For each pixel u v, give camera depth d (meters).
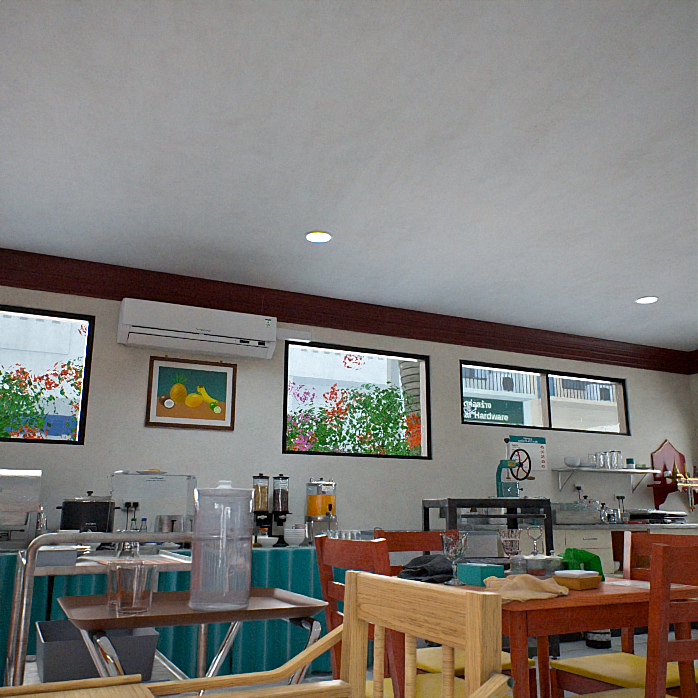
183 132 3.133
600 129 3.096
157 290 4.980
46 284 4.653
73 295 4.736
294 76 2.727
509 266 4.823
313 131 3.121
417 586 0.935
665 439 7.041
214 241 4.396
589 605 1.920
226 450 4.989
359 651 1.072
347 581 1.110
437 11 2.370
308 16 2.396
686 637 2.098
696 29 2.454
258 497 4.824
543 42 2.524
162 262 4.770
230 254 4.617
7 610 3.566
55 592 3.636
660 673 1.623
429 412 5.857
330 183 3.614
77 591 3.703
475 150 3.279
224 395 5.059
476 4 2.337
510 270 4.902
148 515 4.659
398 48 2.560
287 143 3.223
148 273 4.931
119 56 2.611
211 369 5.056
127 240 4.385
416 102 2.897
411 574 2.395
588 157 3.340
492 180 3.575
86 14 2.391
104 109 2.956
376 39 2.512
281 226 4.161
